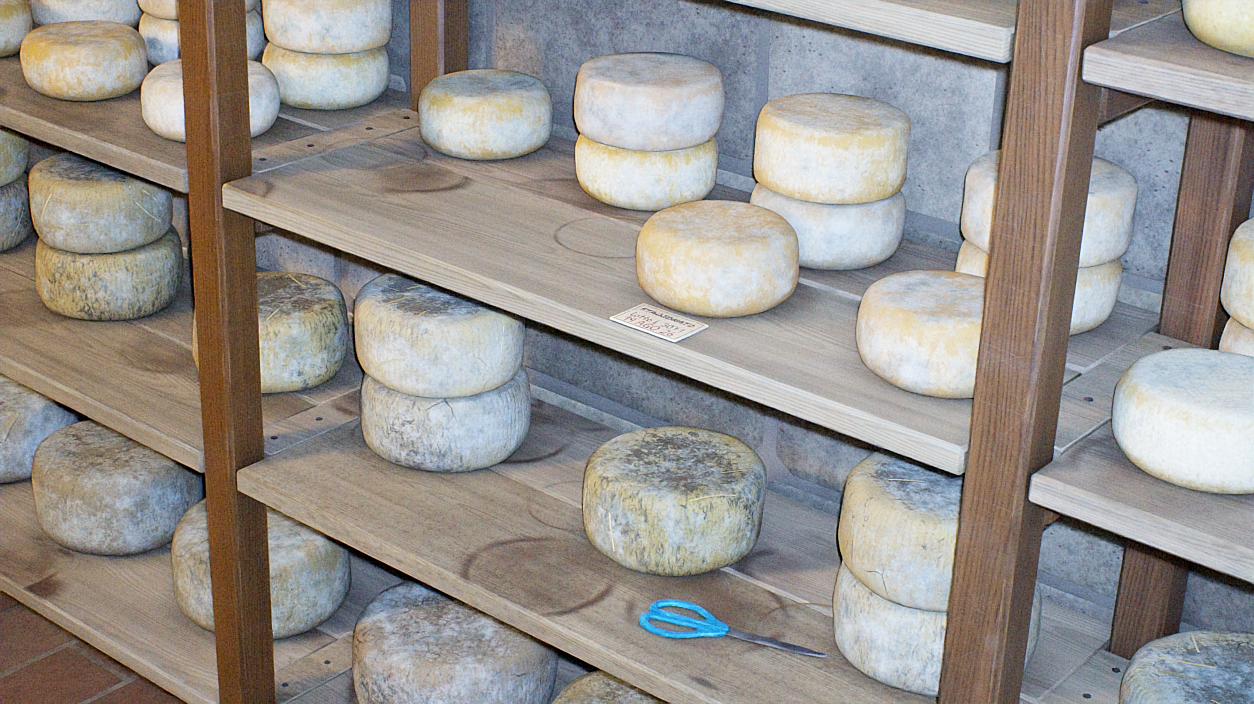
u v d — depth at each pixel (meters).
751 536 2.061
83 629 2.560
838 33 2.011
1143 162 1.830
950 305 1.667
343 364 2.509
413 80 2.349
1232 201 1.729
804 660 1.911
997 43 1.447
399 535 2.110
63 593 2.628
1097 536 1.985
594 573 2.050
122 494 2.671
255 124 2.221
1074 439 1.596
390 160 2.187
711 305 1.783
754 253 1.777
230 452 2.229
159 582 2.663
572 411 2.424
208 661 2.491
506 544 2.100
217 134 2.080
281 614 2.514
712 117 2.035
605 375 2.367
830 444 2.174
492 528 2.131
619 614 1.978
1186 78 1.360
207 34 2.037
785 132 1.882
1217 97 1.349
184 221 2.823
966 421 1.622
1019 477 1.547
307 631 2.556
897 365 1.650
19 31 2.509
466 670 2.291
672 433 2.140
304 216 2.022
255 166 2.153
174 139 2.214
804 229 1.893
